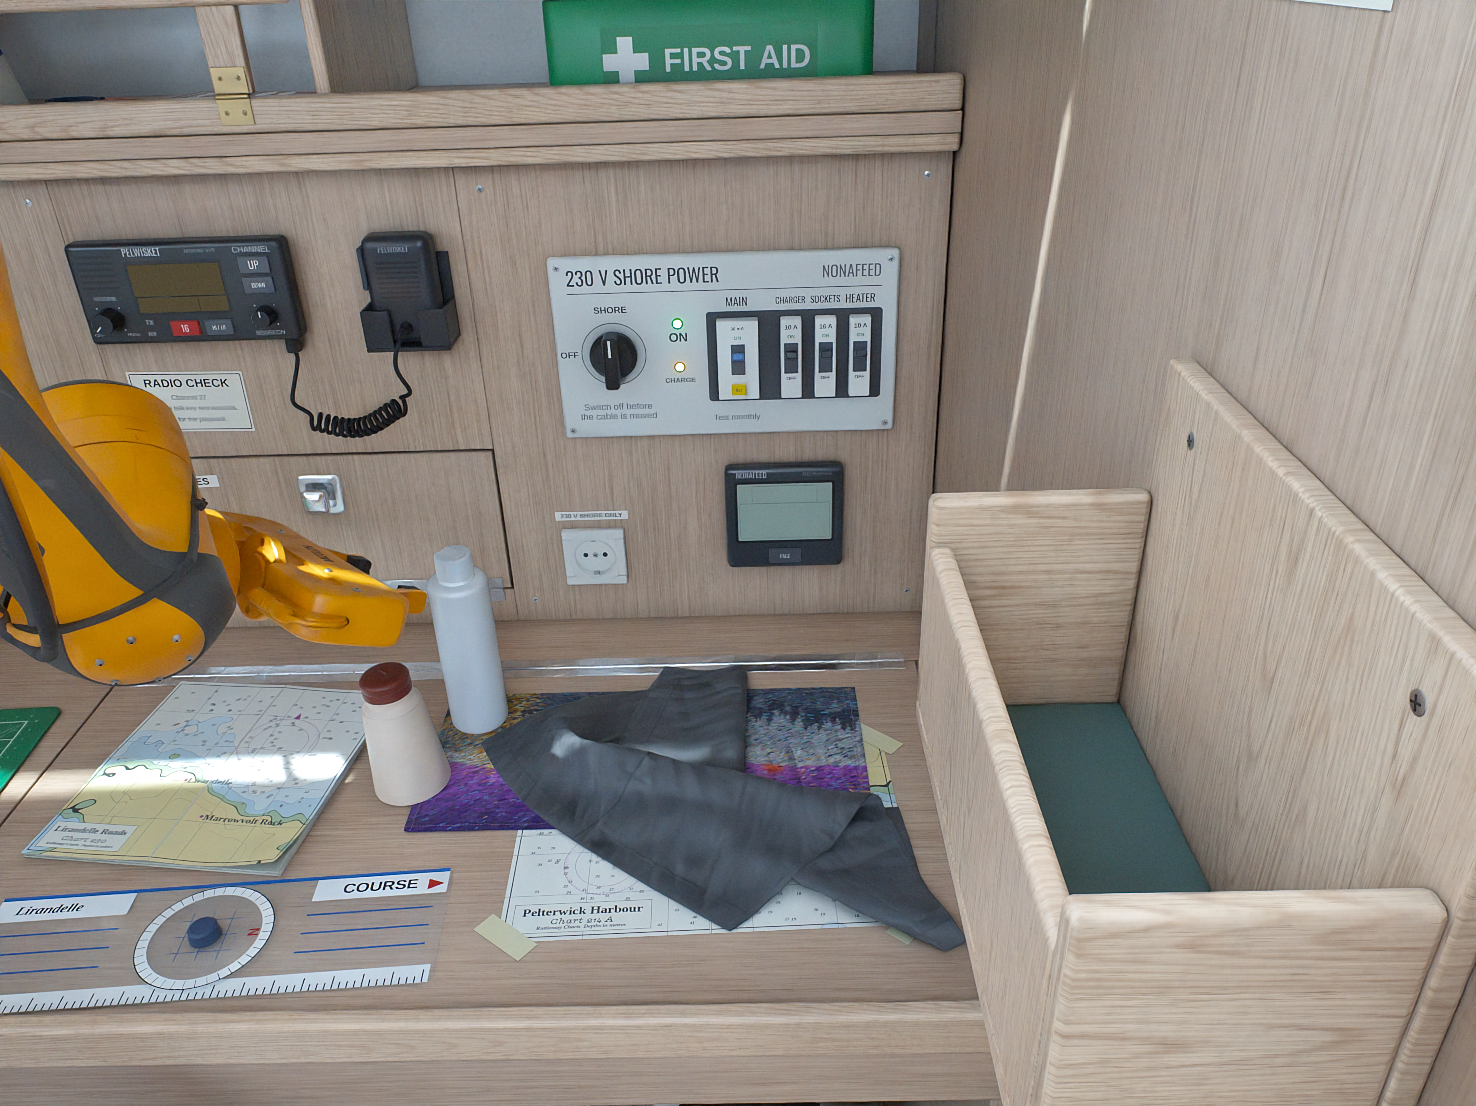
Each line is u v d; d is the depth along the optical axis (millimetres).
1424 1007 281
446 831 882
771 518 1069
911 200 942
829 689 1027
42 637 438
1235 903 269
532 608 1139
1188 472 421
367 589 779
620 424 1031
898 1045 709
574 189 939
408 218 951
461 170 932
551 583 1125
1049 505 459
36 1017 717
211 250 945
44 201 946
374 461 1060
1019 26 701
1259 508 363
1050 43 632
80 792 927
